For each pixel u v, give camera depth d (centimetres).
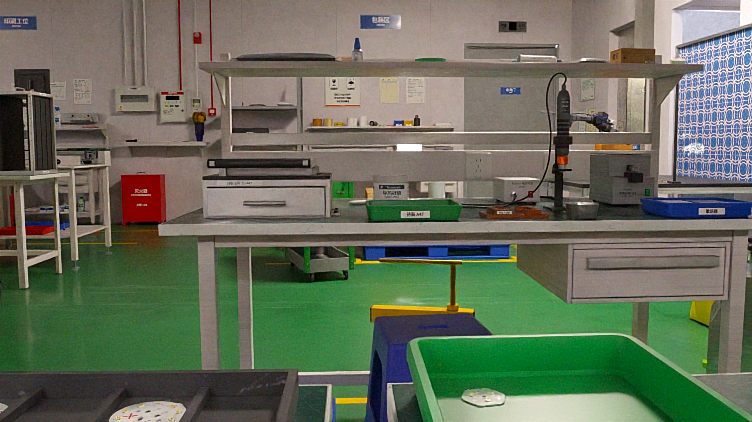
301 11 777.1
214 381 43.4
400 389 45.6
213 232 145.1
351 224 146.4
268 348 295.4
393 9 782.1
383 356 159.6
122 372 43.3
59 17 764.1
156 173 786.2
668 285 159.0
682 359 275.7
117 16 767.3
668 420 37.8
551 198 213.6
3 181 412.0
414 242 155.0
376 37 784.1
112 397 41.5
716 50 436.6
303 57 185.4
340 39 782.3
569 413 39.1
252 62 184.1
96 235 679.5
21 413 40.1
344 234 154.0
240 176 156.0
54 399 42.8
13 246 603.0
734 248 158.5
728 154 424.8
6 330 322.5
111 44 769.9
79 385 43.0
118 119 778.3
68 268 491.8
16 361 275.2
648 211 165.6
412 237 154.9
